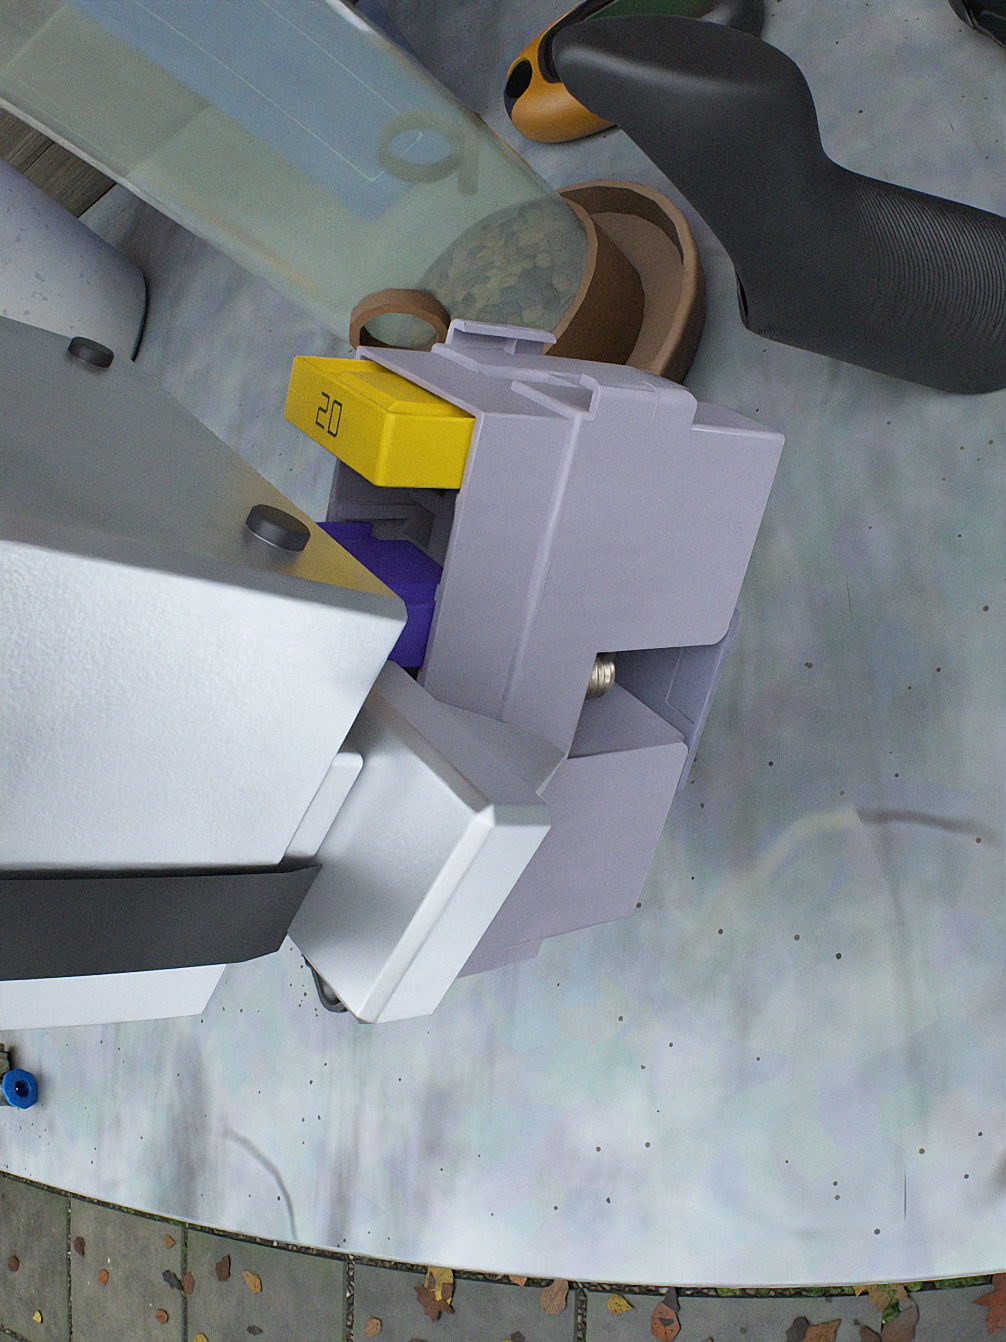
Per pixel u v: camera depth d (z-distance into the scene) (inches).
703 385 10.82
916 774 8.09
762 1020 8.15
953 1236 6.51
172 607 3.34
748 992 8.31
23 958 3.64
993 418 8.65
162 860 3.92
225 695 3.69
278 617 3.66
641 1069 8.63
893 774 8.21
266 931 4.53
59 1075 13.66
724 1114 8.03
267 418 15.84
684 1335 38.20
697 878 8.98
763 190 6.91
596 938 9.37
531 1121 9.07
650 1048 8.65
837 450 9.56
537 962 9.65
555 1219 8.54
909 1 10.85
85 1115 13.01
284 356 16.22
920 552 8.71
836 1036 7.72
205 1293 54.70
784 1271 7.18
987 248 7.84
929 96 10.20
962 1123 6.85
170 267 20.66
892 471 9.13
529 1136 9.02
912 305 8.02
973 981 7.22
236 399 16.67
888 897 7.88
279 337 16.55
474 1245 8.90
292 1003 11.35
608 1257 8.11
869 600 8.87
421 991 4.48
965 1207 6.55
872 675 8.62
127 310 19.80
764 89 6.37
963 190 9.56
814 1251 7.11
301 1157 10.50
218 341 17.87
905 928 7.71
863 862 8.11
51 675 3.17
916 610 8.56
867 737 8.46
